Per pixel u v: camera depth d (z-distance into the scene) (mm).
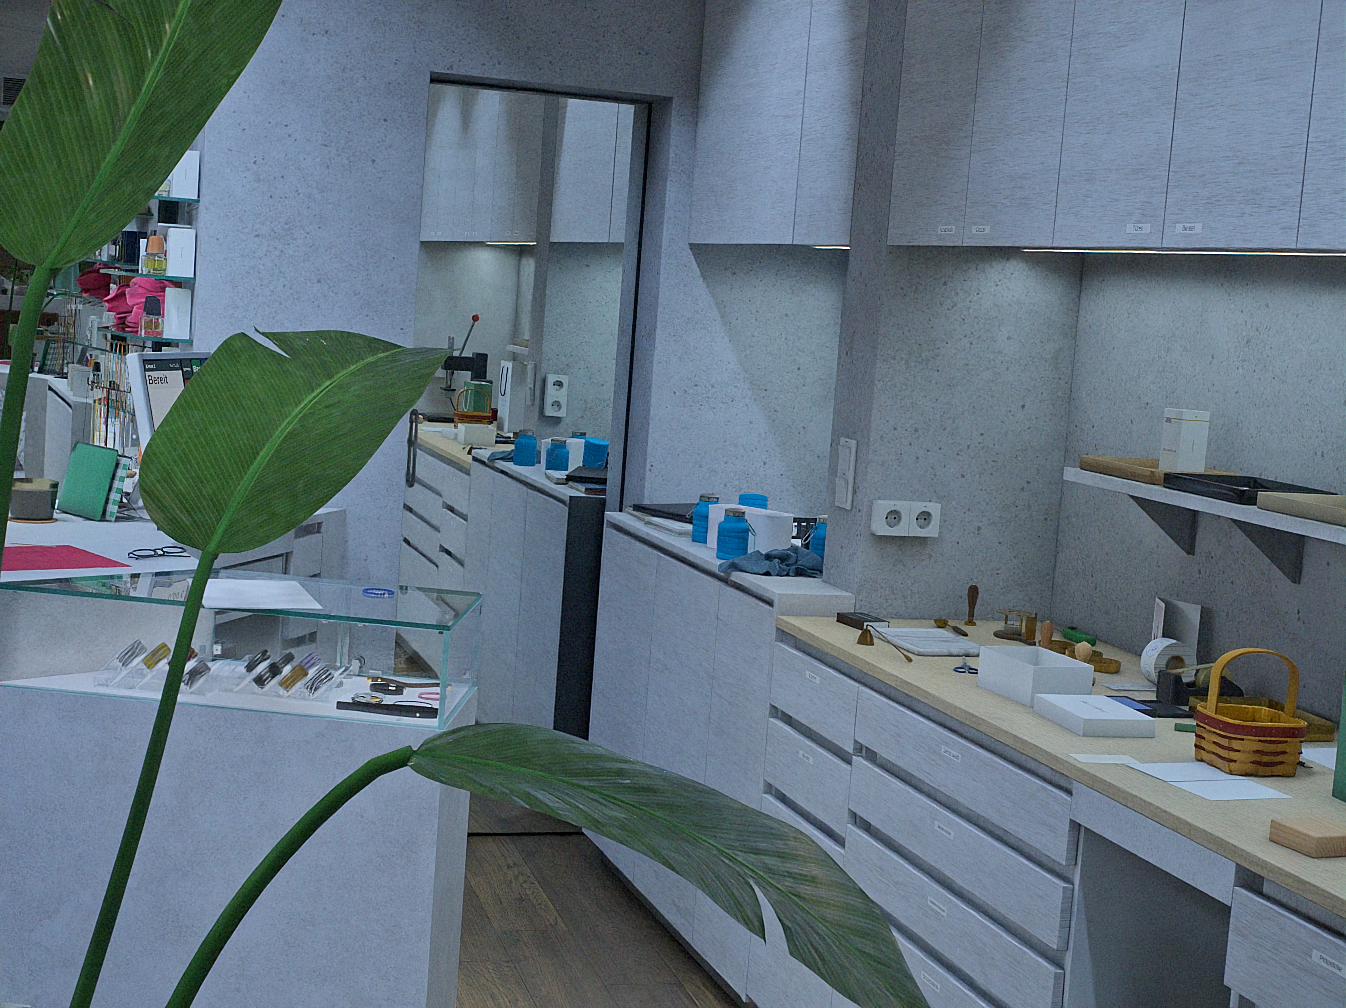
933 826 3586
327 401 1941
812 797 4121
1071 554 4476
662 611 5105
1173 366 4113
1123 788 2990
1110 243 3440
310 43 5243
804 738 4196
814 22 4772
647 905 5291
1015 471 4486
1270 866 2636
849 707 3960
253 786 3820
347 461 1837
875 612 4425
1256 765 3125
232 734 3815
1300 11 2953
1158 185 3302
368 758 3791
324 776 3803
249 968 3855
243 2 1563
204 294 5239
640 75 5516
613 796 1452
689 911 4817
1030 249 4322
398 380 1959
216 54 1560
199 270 5228
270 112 5234
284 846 1455
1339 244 2844
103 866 3867
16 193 1599
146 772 1747
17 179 1606
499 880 5437
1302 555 3674
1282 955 2604
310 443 1877
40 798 3868
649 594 5213
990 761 3390
